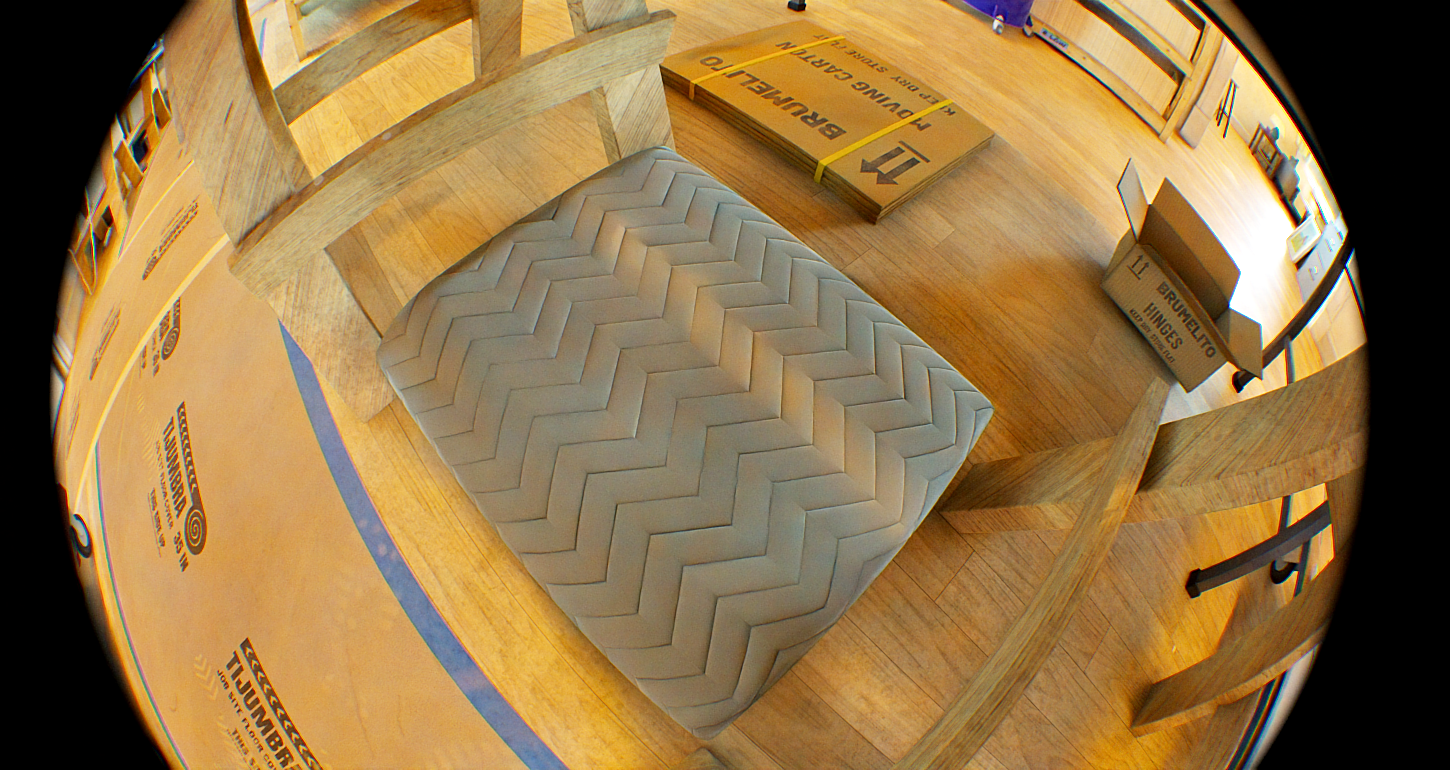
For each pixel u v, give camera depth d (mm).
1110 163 1011
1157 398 322
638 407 424
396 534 526
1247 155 2141
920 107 887
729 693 345
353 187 399
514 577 522
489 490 405
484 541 535
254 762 329
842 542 388
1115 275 704
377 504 538
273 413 570
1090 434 644
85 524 320
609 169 542
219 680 376
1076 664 499
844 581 376
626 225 504
